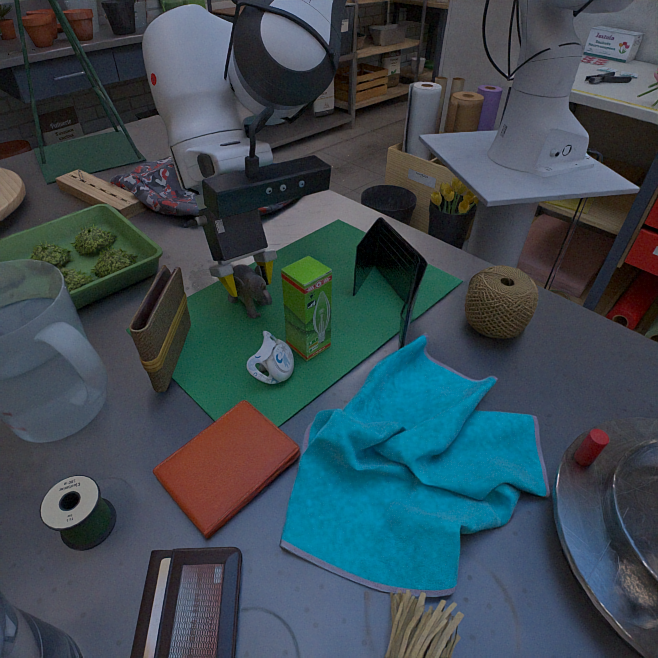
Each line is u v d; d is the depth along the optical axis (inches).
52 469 16.03
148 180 29.71
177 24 16.92
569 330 21.73
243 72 15.84
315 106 134.46
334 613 12.76
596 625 12.43
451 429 15.99
